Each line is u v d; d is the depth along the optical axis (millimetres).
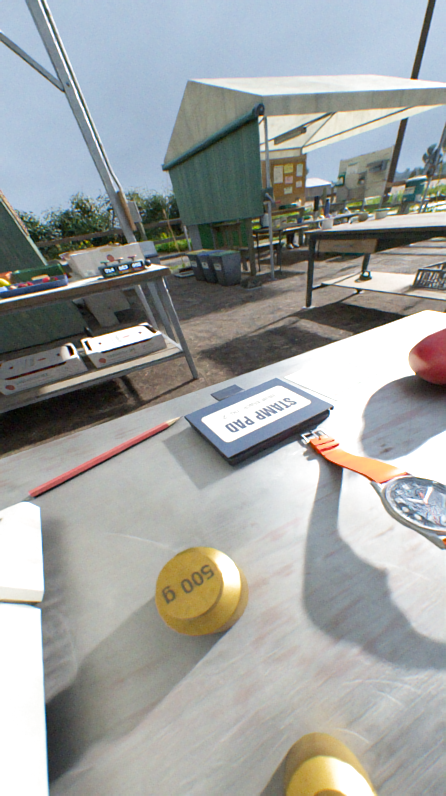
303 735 102
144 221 10946
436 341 233
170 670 122
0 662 102
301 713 107
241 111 2843
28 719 98
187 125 3629
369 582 139
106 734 109
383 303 2543
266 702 110
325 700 109
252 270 4374
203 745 104
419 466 191
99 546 176
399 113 3931
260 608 136
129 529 182
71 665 128
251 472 208
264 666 119
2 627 111
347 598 135
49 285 1163
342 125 4603
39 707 104
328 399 269
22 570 140
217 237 5317
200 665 122
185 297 3855
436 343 232
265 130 2769
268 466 210
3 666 102
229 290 3826
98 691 120
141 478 218
